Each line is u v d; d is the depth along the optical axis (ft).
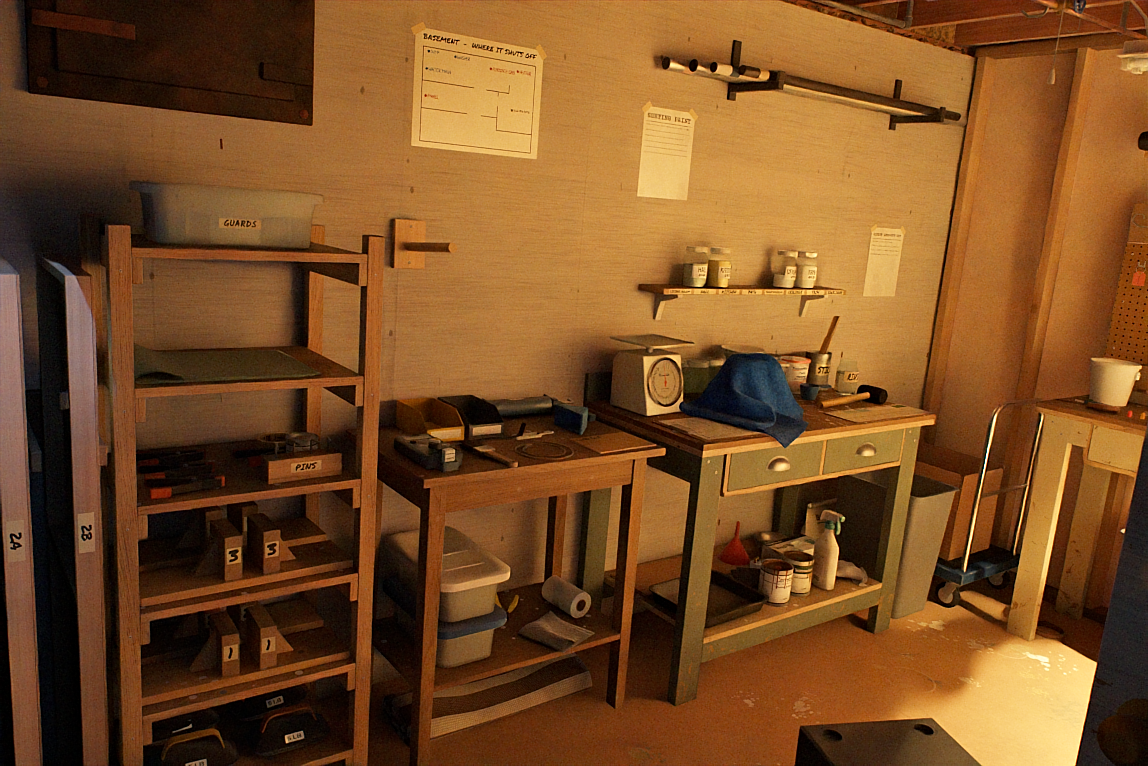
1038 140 11.880
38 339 6.388
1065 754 8.369
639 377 8.885
